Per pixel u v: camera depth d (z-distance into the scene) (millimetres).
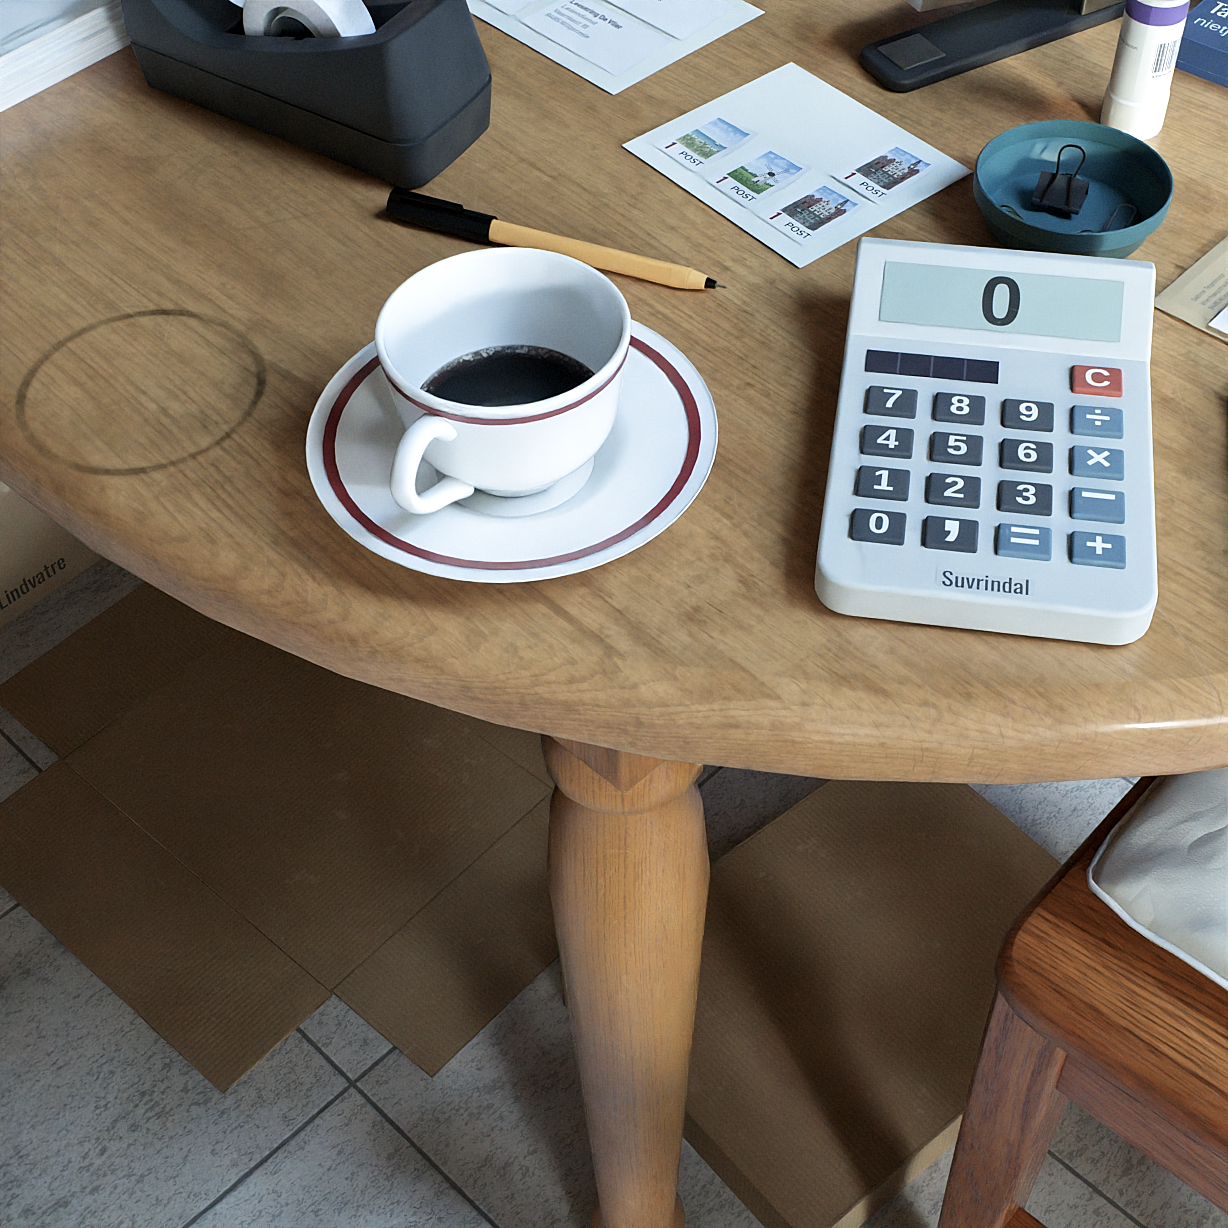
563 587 589
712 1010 1284
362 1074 1307
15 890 1414
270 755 1496
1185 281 683
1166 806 851
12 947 1383
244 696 1538
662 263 686
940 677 561
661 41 798
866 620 577
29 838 1446
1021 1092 903
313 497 619
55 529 1588
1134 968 840
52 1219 1240
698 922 876
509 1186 1249
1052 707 554
